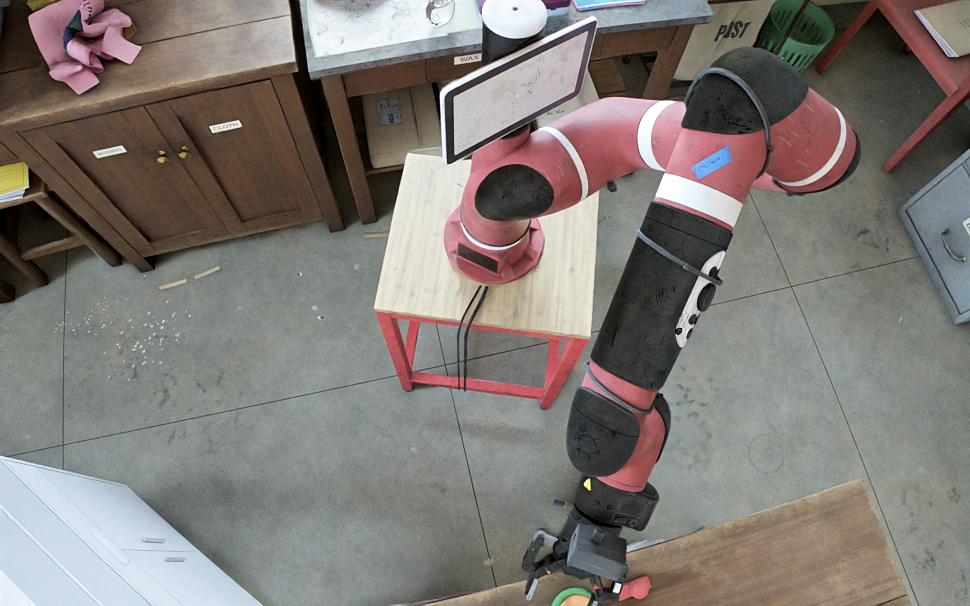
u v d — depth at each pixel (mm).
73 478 1373
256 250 2012
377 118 1891
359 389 1851
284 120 1502
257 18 1353
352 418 1817
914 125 2338
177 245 1878
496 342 1923
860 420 1864
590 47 871
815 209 2157
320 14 1413
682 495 1763
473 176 1050
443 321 1265
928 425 1864
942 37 1910
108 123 1347
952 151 2298
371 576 1652
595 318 1964
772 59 580
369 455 1778
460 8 1433
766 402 1878
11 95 1254
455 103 791
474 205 1042
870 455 1822
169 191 1642
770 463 1805
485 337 1927
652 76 1740
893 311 2014
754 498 1764
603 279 2017
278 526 1691
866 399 1891
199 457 1753
